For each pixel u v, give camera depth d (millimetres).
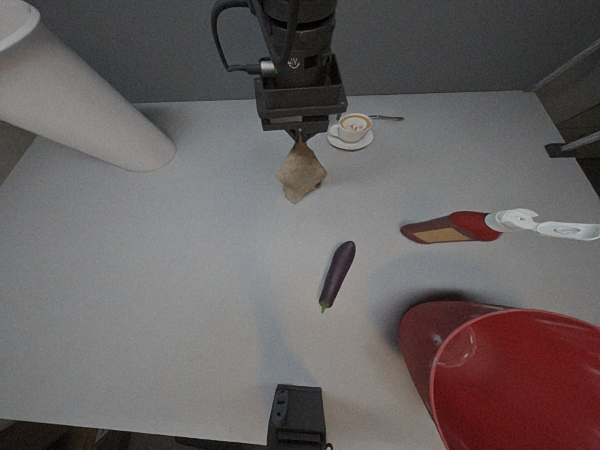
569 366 199
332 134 414
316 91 132
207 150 454
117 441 797
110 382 292
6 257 382
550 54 380
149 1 313
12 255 383
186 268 351
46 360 309
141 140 364
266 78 154
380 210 370
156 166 433
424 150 415
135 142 357
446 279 316
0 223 414
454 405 217
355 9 317
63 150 485
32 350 316
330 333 298
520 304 297
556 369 208
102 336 317
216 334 307
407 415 257
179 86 477
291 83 127
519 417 202
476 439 184
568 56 383
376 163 411
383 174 399
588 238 144
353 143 427
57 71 232
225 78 452
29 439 586
